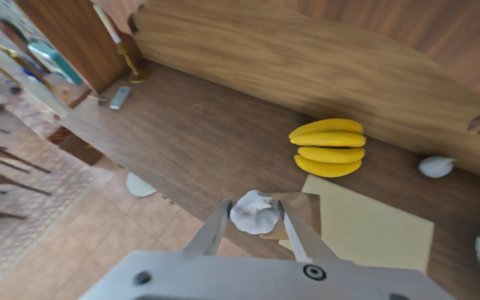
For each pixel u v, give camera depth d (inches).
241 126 21.32
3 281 53.40
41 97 29.72
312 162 16.69
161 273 2.63
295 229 4.74
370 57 13.34
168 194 18.81
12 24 59.52
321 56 15.12
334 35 13.51
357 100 16.29
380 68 13.52
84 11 22.02
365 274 2.39
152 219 55.24
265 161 18.88
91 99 27.63
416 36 4.66
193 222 53.07
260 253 15.21
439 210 14.73
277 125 20.65
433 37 4.51
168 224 53.93
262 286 2.29
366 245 14.39
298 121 20.49
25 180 69.00
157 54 27.61
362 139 15.12
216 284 2.36
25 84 27.75
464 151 14.71
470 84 4.79
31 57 67.56
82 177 65.74
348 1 4.85
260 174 18.33
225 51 20.15
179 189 18.88
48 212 61.32
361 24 5.06
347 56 14.09
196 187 18.70
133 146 22.34
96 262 51.99
